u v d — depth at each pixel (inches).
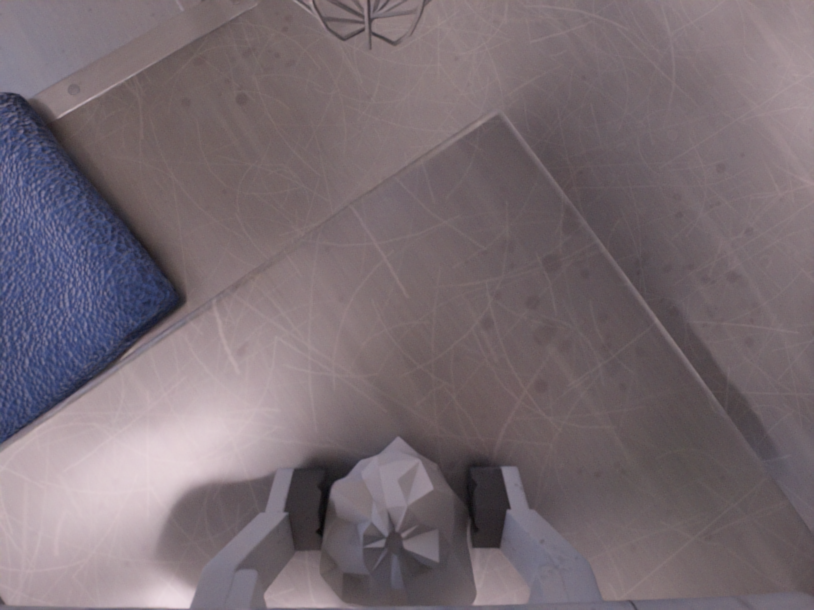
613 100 11.05
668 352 6.50
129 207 10.32
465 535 5.65
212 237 10.33
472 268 6.50
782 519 6.34
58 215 9.38
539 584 4.39
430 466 5.62
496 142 6.69
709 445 6.40
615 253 10.69
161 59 10.68
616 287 6.56
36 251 9.57
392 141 10.72
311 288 6.38
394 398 6.28
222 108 10.63
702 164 10.99
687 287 10.68
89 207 9.58
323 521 5.49
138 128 10.50
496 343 6.41
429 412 6.28
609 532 6.23
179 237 10.30
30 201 9.45
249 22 10.86
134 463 6.06
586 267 6.57
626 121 11.01
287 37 10.86
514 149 6.69
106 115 10.50
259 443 6.15
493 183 6.63
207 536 6.01
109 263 9.39
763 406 10.49
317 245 6.44
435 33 11.03
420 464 5.34
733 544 6.28
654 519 6.27
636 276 10.65
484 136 6.69
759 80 11.28
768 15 11.47
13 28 12.92
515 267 6.53
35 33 12.93
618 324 6.51
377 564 4.98
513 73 11.01
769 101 11.23
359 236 6.48
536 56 11.08
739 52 11.33
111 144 10.44
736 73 11.27
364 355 6.32
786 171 11.07
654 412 6.41
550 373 6.40
